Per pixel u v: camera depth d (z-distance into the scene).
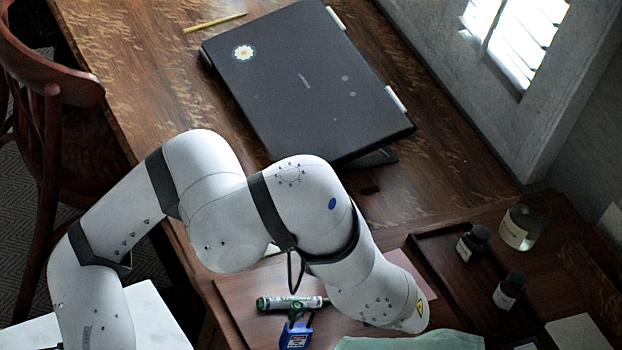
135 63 2.165
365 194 2.038
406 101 2.240
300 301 1.713
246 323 1.687
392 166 2.102
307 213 1.159
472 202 2.076
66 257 1.296
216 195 1.179
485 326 1.762
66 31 2.205
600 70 1.934
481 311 1.781
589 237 1.863
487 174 2.137
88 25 2.216
